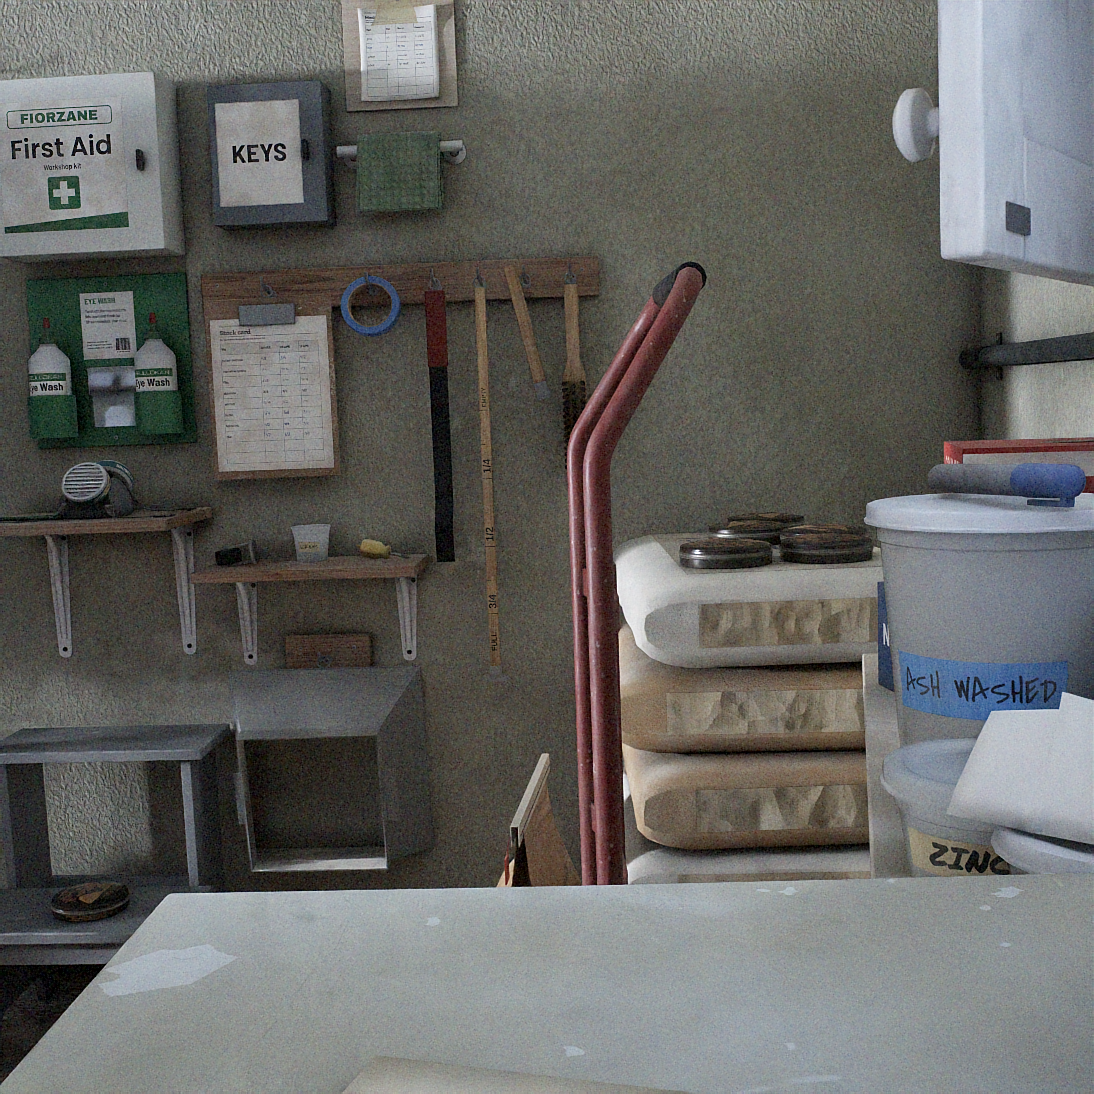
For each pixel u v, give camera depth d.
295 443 2.402
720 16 2.350
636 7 2.354
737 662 1.712
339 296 2.413
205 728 2.450
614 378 1.518
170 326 2.443
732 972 0.345
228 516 2.486
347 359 2.444
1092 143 0.690
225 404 2.400
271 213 2.341
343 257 2.424
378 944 0.372
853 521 2.438
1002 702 0.576
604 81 2.371
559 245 2.406
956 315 2.390
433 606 2.488
